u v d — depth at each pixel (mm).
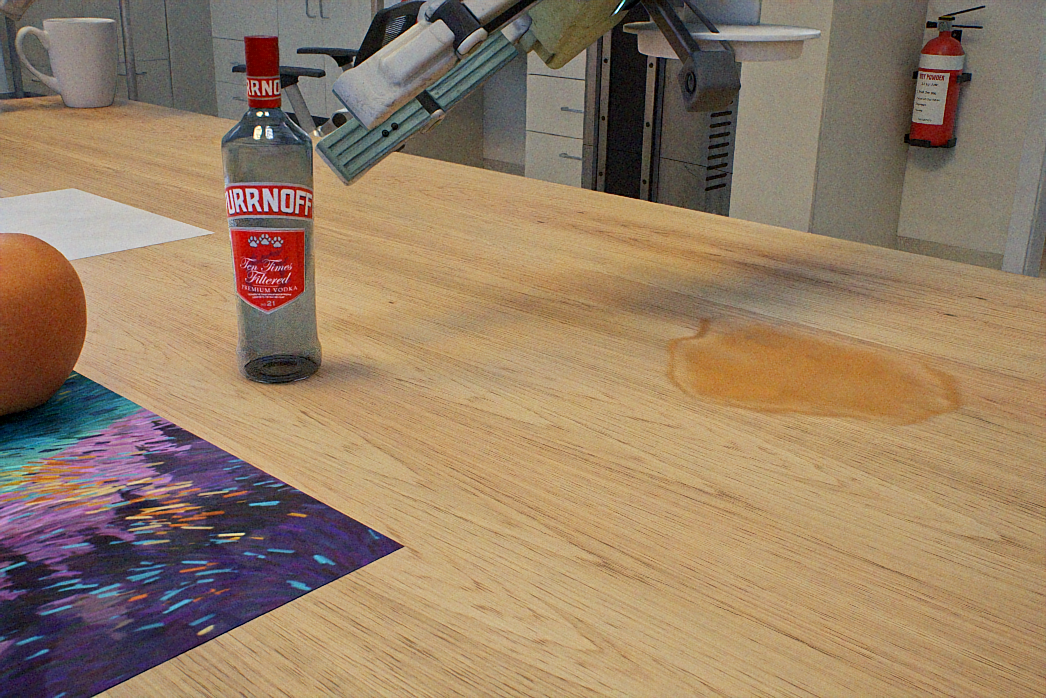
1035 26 3189
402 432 469
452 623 337
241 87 4885
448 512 403
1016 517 408
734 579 364
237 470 431
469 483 425
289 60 4607
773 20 3084
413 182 968
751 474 437
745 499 417
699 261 738
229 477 425
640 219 851
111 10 5312
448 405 498
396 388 516
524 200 907
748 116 3209
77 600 344
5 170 985
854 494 423
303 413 486
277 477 427
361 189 936
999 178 3359
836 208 3259
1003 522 404
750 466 444
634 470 439
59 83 1350
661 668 318
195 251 738
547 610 345
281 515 398
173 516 396
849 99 3153
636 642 329
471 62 586
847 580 364
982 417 496
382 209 866
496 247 763
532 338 585
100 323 595
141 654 319
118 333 581
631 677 314
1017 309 650
